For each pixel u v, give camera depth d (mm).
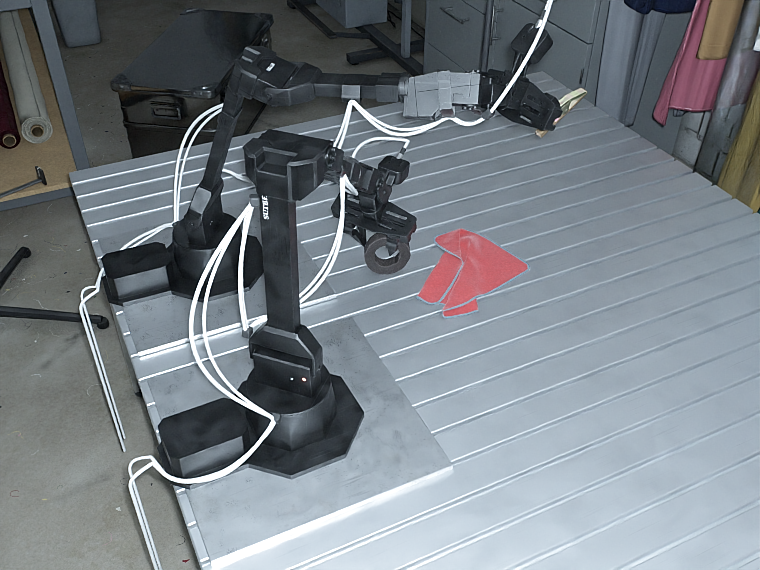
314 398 1119
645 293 1448
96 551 1819
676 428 1198
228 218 1467
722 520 1086
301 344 1064
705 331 1380
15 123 2902
